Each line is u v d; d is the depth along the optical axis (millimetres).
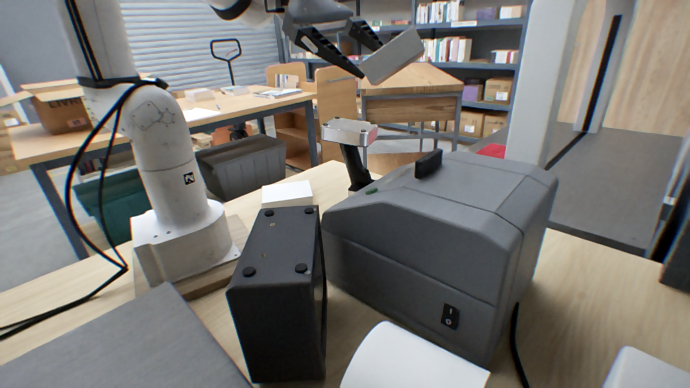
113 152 1568
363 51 4749
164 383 313
